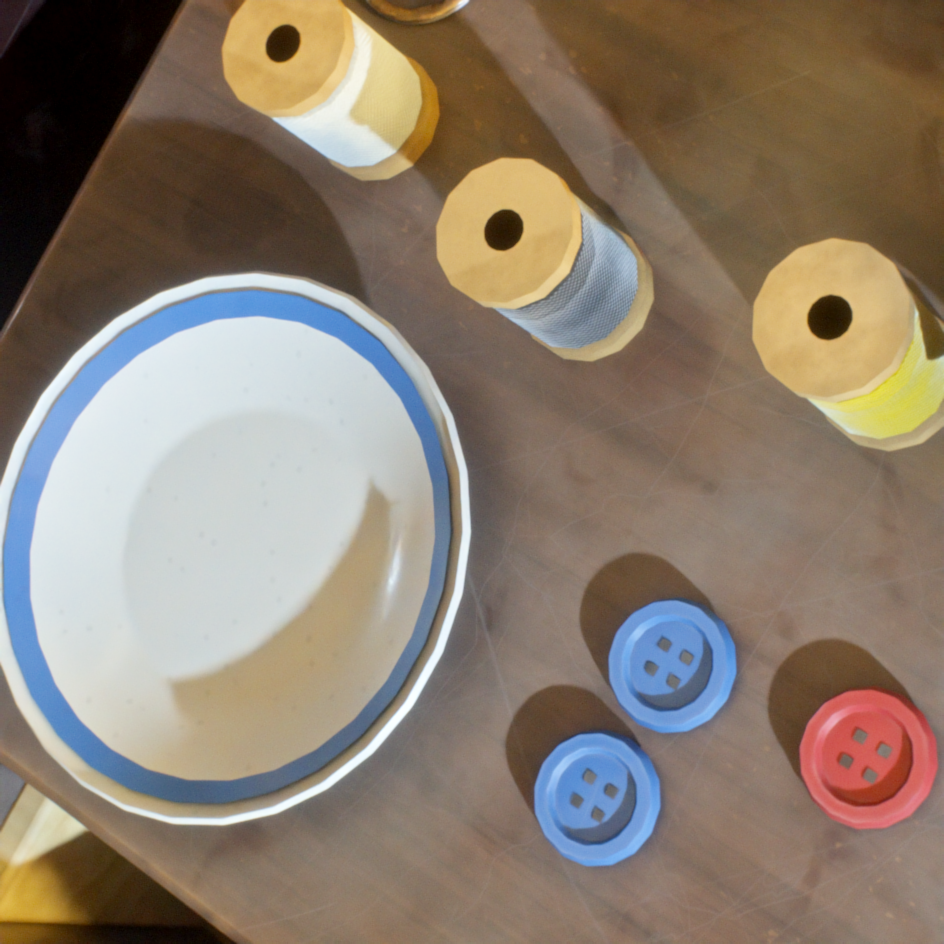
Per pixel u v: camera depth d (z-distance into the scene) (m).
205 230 0.479
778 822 0.401
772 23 0.433
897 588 0.401
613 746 0.412
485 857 0.423
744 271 0.425
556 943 0.414
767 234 0.424
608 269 0.413
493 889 0.422
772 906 0.399
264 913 0.441
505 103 0.454
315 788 0.422
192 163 0.484
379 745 0.437
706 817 0.407
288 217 0.471
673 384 0.426
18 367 0.493
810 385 0.371
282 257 0.469
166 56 0.493
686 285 0.429
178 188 0.484
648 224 0.435
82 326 0.488
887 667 0.398
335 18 0.425
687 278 0.430
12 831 0.523
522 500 0.435
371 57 0.435
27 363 0.492
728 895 0.402
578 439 0.433
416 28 0.467
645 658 0.415
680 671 0.411
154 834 0.455
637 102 0.442
